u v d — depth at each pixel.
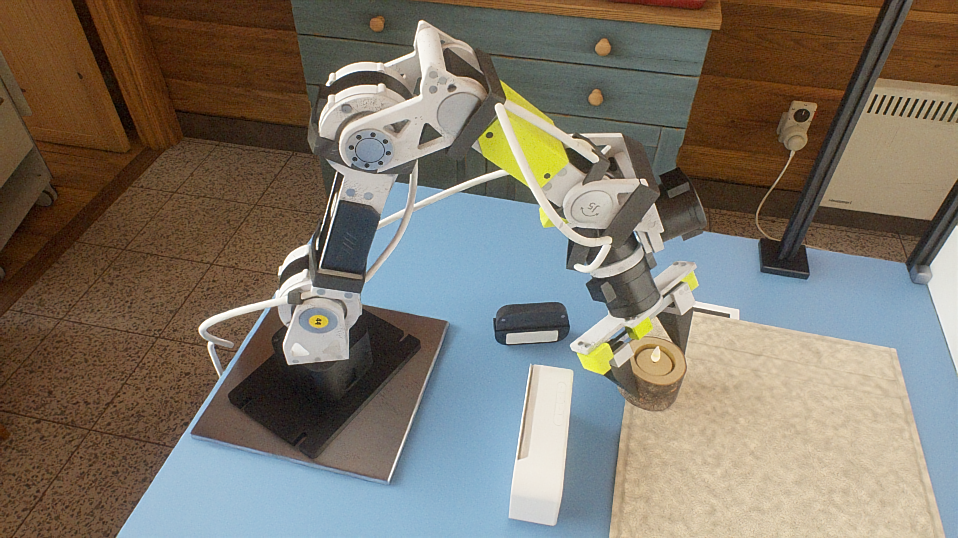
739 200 2.227
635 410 0.723
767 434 0.703
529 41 1.569
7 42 2.238
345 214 0.561
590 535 0.628
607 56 1.553
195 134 2.544
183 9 2.187
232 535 0.625
